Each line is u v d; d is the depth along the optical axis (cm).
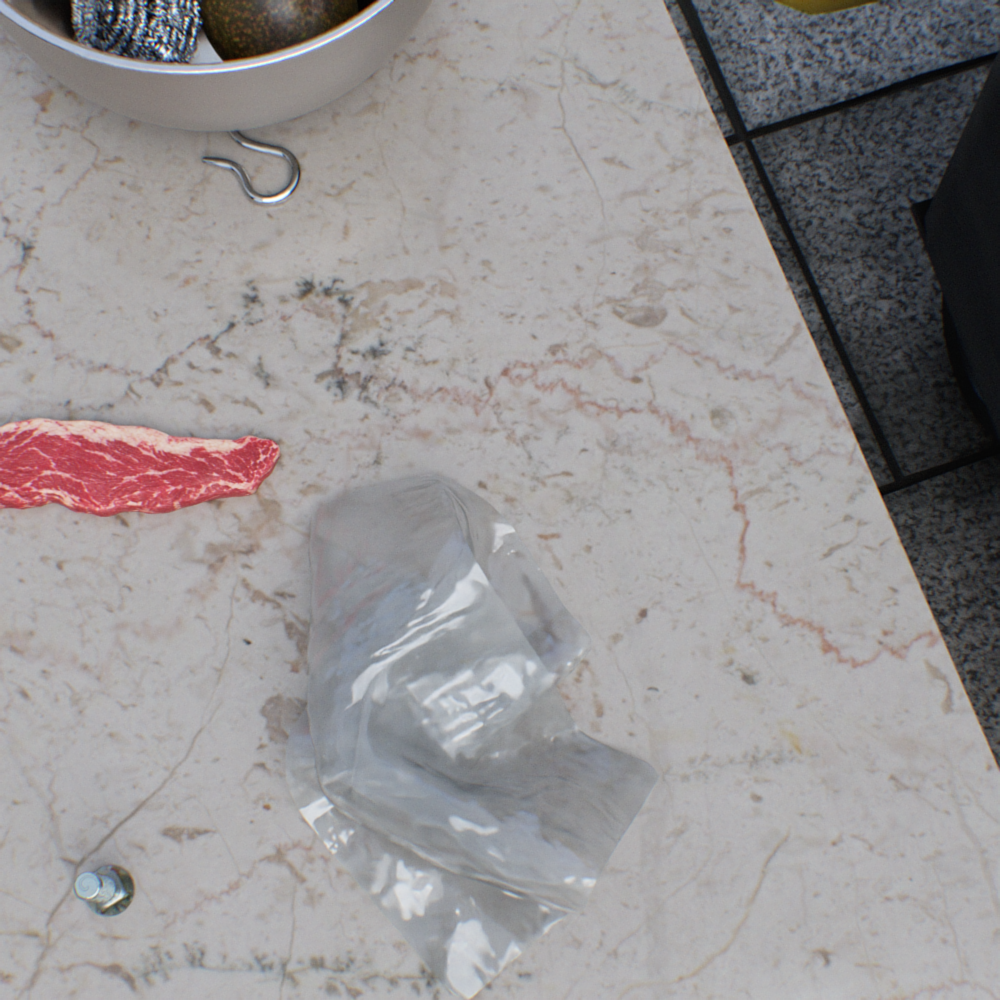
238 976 70.9
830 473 77.7
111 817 72.4
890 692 75.1
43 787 72.7
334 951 71.3
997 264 122.1
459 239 80.1
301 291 79.2
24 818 72.3
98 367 77.8
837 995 71.5
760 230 80.8
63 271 79.0
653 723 74.3
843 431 78.3
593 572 76.1
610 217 80.7
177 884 71.8
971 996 71.7
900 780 74.0
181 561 75.5
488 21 83.3
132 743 73.3
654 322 79.4
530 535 76.4
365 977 71.0
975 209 123.2
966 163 122.7
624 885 72.4
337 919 71.6
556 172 81.3
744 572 76.3
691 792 73.6
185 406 77.5
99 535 75.7
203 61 82.1
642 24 83.6
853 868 72.9
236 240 79.7
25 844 72.0
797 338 79.4
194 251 79.5
